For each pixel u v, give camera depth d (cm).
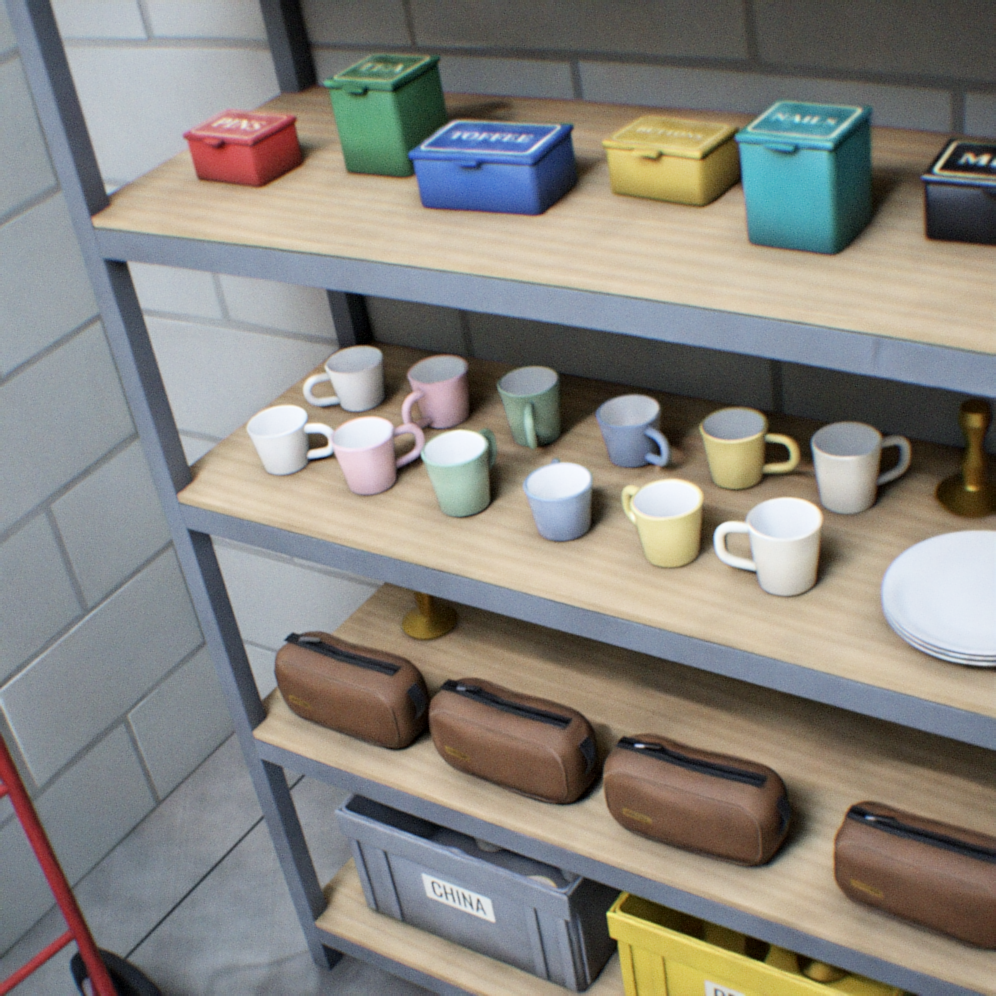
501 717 199.0
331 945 248.9
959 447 178.2
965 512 167.2
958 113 155.0
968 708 145.8
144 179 183.5
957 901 166.6
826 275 135.0
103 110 227.4
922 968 171.4
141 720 284.0
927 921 171.4
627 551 173.2
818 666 153.8
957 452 177.5
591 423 195.7
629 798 188.9
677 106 173.5
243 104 211.0
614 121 172.3
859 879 174.5
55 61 166.3
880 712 152.4
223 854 280.6
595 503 181.6
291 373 239.0
